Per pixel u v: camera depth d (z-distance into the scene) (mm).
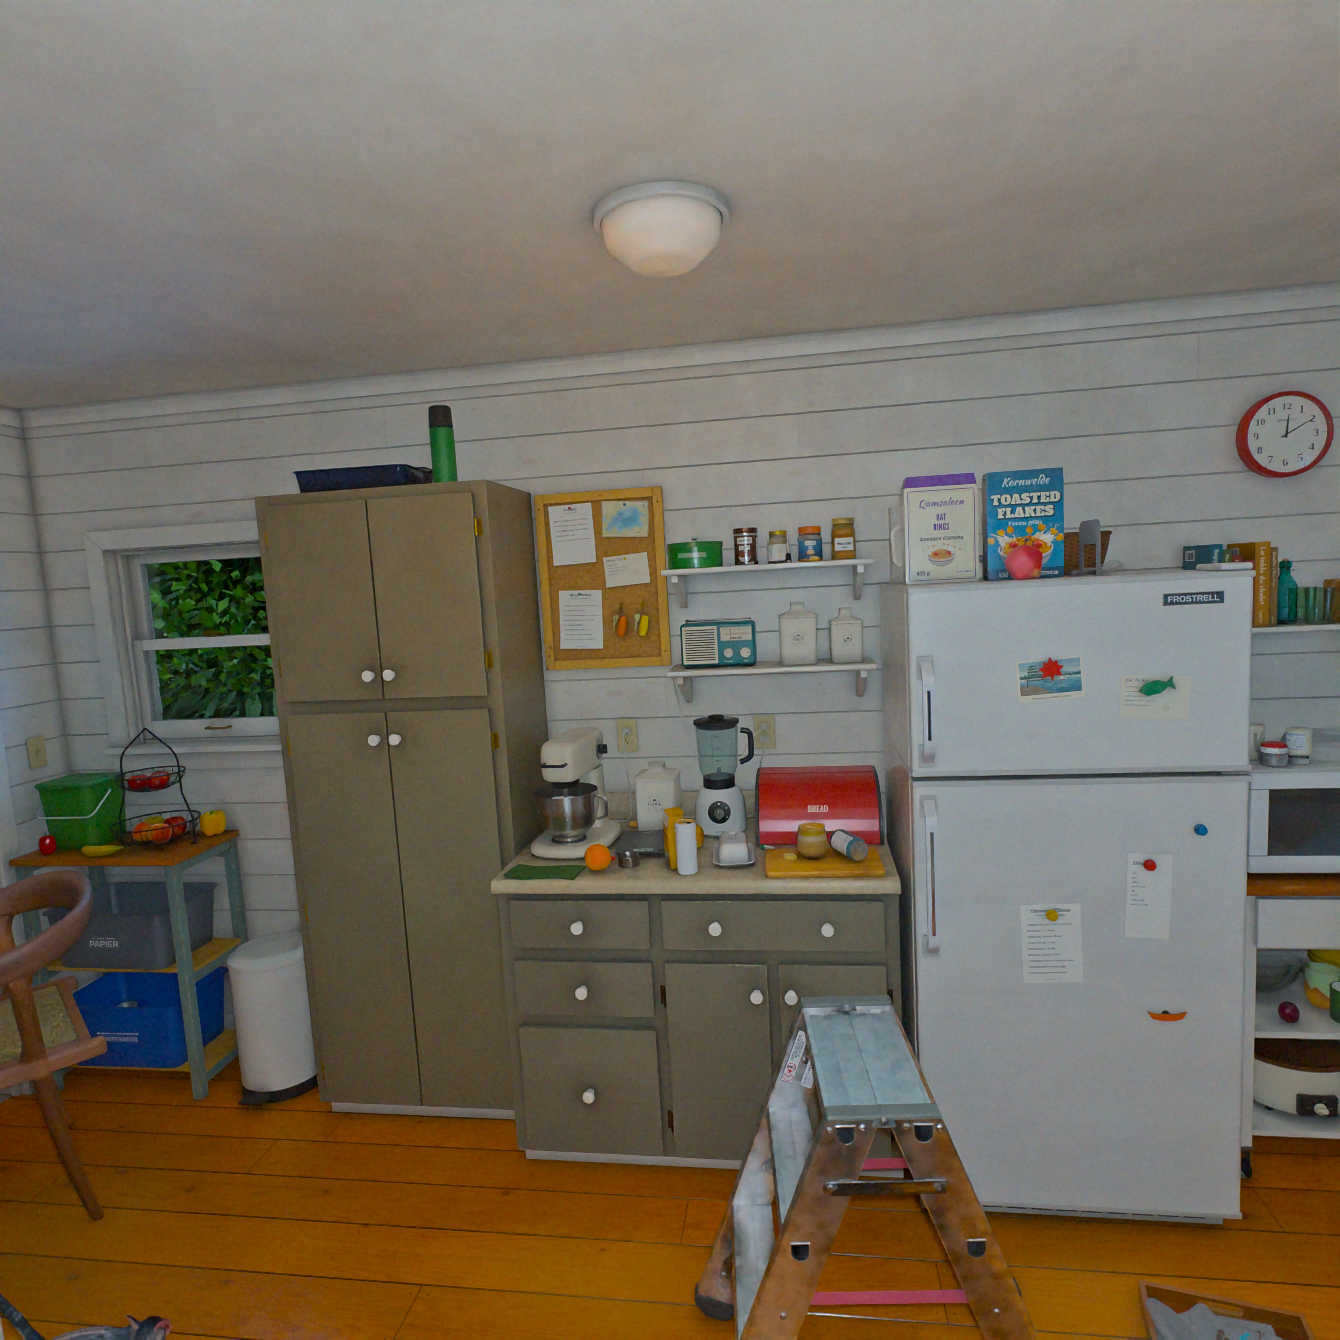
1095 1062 2056
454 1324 1982
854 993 2253
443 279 2020
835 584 2741
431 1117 2770
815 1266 1501
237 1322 2020
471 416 2850
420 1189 2438
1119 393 2553
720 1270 1933
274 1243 2263
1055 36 1212
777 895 2272
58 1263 2235
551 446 2823
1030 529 2162
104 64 1158
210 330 2301
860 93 1329
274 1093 2896
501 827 2558
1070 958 2034
